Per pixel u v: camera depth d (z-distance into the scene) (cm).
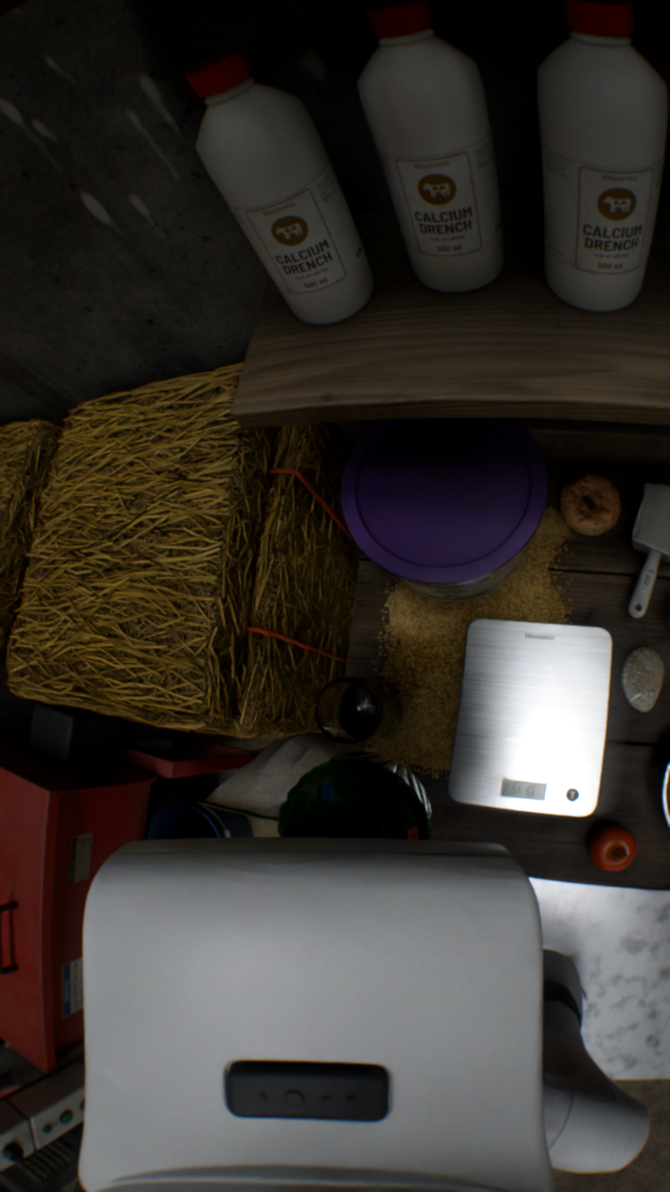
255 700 54.8
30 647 57.7
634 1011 54.3
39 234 37.6
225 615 50.9
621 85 11.5
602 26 9.3
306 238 24.7
